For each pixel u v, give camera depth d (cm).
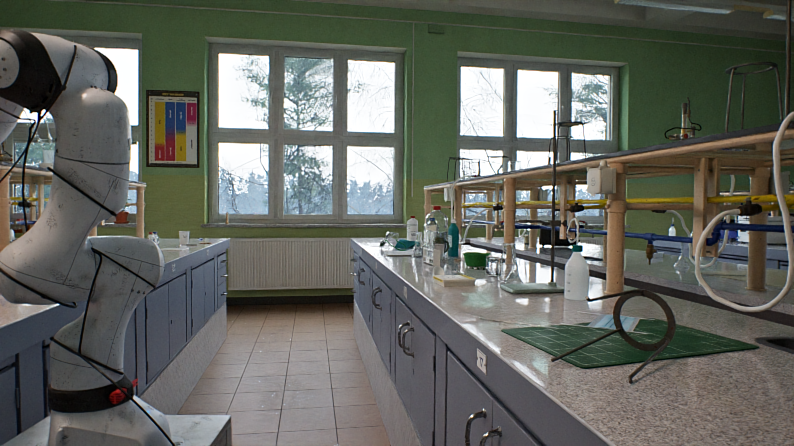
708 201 165.6
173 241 404.2
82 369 81.3
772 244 421.6
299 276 594.0
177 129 576.5
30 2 546.6
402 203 646.2
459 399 132.9
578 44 656.3
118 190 81.6
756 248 178.2
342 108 628.6
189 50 576.5
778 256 371.8
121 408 84.3
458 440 133.5
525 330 117.2
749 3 501.2
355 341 439.7
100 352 82.9
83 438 80.4
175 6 570.3
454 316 133.4
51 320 139.6
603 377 85.4
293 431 261.4
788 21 145.3
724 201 159.1
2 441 120.1
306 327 489.1
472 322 126.5
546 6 624.1
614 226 168.2
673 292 202.1
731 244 418.5
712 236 163.7
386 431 261.7
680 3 485.5
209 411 285.4
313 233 606.8
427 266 246.7
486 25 634.6
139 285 87.7
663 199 187.2
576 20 649.9
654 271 232.4
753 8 503.1
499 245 392.0
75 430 80.1
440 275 195.1
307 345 425.4
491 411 109.2
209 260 381.4
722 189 699.5
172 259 268.4
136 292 87.5
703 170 164.7
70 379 80.9
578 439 68.6
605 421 67.6
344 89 627.1
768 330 118.6
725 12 502.8
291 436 255.6
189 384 310.9
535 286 175.2
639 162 169.1
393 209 645.0
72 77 76.9
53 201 78.3
